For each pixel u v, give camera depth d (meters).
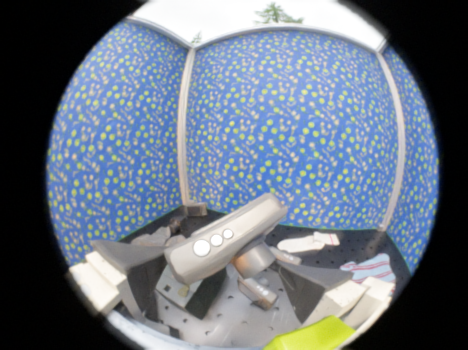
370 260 0.157
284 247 0.331
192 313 0.091
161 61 0.291
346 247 0.270
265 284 0.180
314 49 0.246
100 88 0.109
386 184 0.257
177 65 0.381
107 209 0.220
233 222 0.073
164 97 0.391
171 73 0.372
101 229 0.181
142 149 0.355
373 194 0.293
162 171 0.464
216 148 0.490
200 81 0.447
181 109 0.480
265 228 0.075
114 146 0.240
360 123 0.272
